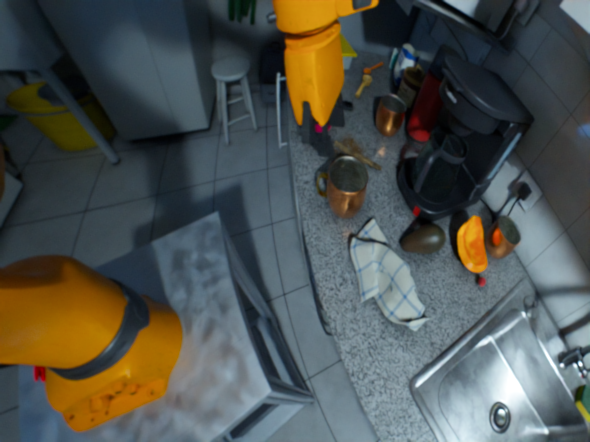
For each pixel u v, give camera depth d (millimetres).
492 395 614
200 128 648
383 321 391
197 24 410
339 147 494
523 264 754
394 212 536
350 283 383
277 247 909
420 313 416
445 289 522
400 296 398
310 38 167
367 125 618
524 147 671
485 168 612
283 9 117
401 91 719
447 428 352
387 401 319
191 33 375
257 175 952
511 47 619
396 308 398
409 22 873
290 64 160
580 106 537
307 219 374
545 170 641
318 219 392
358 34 748
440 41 808
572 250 631
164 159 451
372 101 688
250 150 959
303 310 883
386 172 581
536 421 644
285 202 1043
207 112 673
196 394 137
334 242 397
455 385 566
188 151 590
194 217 557
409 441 302
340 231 417
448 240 606
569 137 575
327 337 911
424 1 371
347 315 350
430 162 468
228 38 694
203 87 586
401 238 514
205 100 630
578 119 549
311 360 800
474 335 502
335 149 499
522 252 748
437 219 599
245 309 654
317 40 170
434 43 832
